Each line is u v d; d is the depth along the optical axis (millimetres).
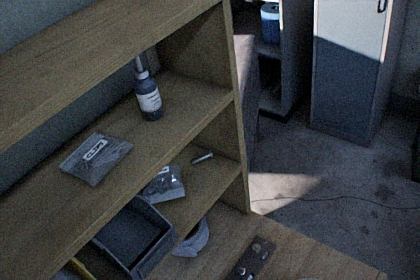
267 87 2463
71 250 414
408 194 1772
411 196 1759
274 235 778
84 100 571
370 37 1632
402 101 2205
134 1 488
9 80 369
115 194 463
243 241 779
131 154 517
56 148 555
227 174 701
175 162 747
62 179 498
